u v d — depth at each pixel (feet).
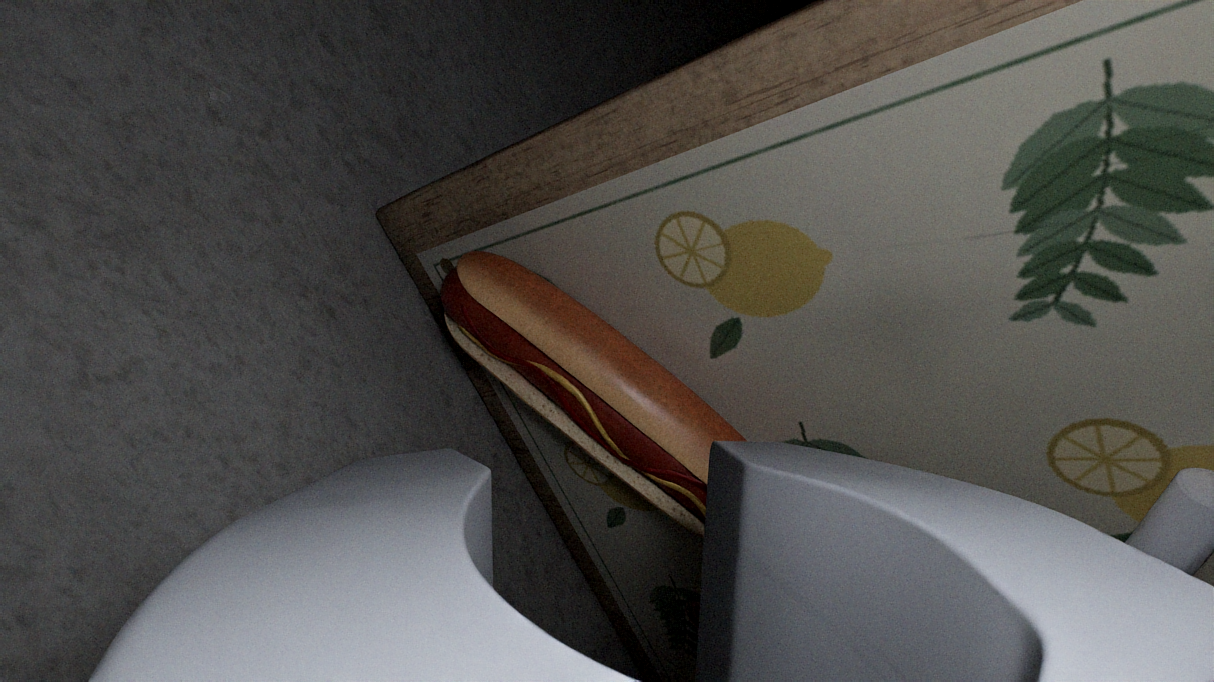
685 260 0.718
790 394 0.741
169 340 0.768
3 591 0.644
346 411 0.920
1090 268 0.521
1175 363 0.526
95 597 0.696
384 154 1.003
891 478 0.253
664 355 0.809
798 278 0.659
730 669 0.311
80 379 0.703
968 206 0.543
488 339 0.806
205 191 0.812
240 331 0.827
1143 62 0.441
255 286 0.845
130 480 0.728
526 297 0.770
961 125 0.515
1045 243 0.528
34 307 0.681
